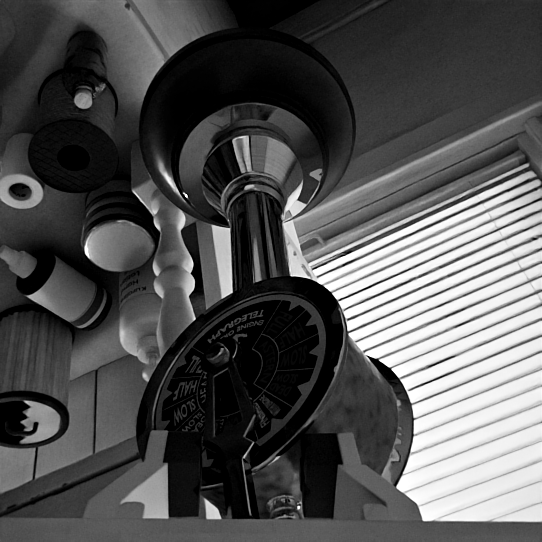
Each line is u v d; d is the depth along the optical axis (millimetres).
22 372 824
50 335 885
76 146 687
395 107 1274
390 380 251
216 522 151
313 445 193
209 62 377
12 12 646
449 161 1107
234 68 374
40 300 821
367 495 175
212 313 263
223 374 220
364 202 1138
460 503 795
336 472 186
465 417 861
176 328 562
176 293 598
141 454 229
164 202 691
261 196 336
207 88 373
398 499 171
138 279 783
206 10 1213
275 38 377
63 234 831
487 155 1110
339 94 396
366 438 220
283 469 206
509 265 971
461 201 1128
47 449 948
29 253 843
